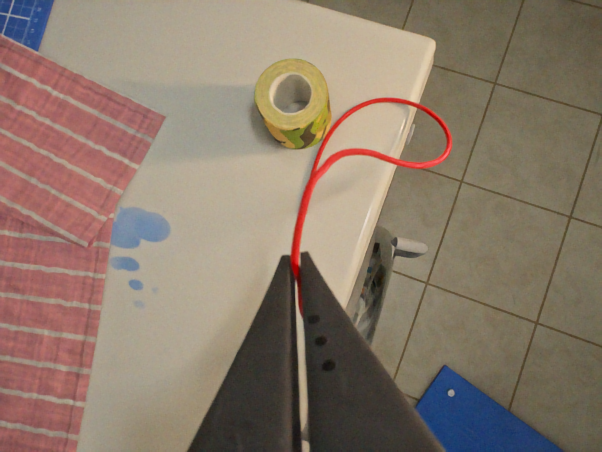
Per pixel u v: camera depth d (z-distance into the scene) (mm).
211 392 347
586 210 1271
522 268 1270
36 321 366
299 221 185
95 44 392
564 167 1291
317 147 361
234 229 360
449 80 1354
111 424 352
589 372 1221
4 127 386
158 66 384
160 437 347
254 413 132
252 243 357
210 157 369
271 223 358
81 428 354
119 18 393
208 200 365
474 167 1316
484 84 1342
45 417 355
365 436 120
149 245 366
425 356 1268
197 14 386
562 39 1335
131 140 377
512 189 1298
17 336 367
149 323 358
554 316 1246
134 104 380
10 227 379
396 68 363
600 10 1334
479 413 1225
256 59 376
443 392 1241
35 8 399
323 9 376
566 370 1227
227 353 349
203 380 349
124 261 365
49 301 367
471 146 1325
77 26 396
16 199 374
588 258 1255
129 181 374
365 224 351
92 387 357
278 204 359
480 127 1328
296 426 133
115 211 372
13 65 392
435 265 1295
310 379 139
